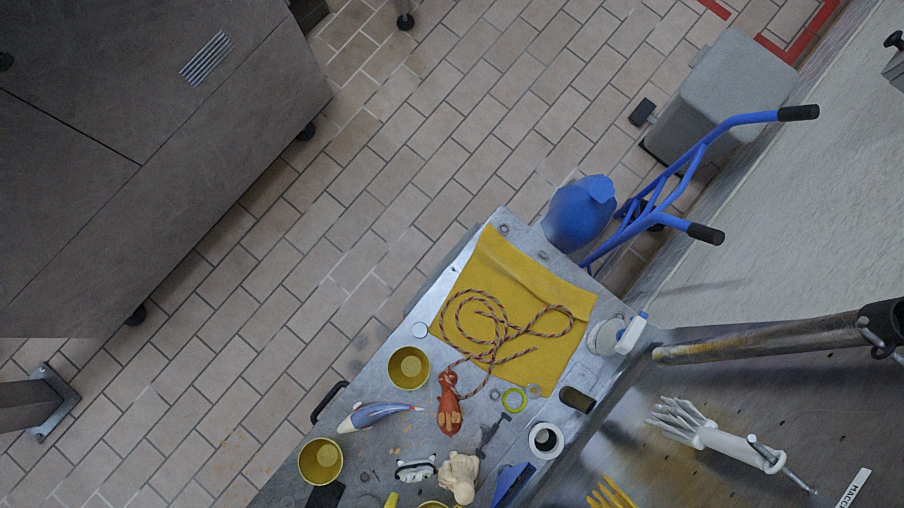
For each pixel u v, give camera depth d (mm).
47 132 1229
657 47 2399
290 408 2137
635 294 1989
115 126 1378
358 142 2325
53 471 2098
